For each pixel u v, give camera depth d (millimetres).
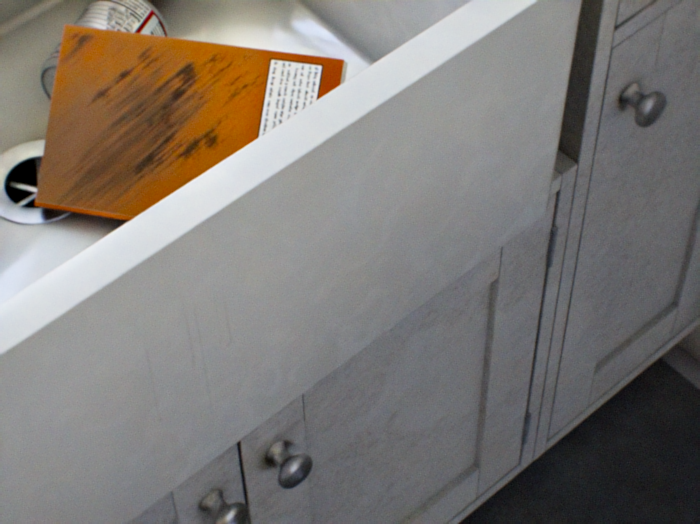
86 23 1172
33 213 1143
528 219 1152
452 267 1113
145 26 1183
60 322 821
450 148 999
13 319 815
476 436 1472
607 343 1565
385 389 1265
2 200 1151
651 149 1338
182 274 873
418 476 1433
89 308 831
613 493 1715
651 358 1662
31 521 928
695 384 1804
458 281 1215
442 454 1440
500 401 1436
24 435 865
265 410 1050
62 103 1131
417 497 1464
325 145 893
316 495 1300
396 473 1392
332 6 1234
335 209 946
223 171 876
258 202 881
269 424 1142
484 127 1013
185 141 1106
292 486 1164
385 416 1298
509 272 1271
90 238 1129
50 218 1140
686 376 1811
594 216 1321
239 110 1097
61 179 1128
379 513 1423
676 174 1413
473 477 1512
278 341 1001
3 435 850
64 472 919
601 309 1470
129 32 1121
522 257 1271
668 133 1342
